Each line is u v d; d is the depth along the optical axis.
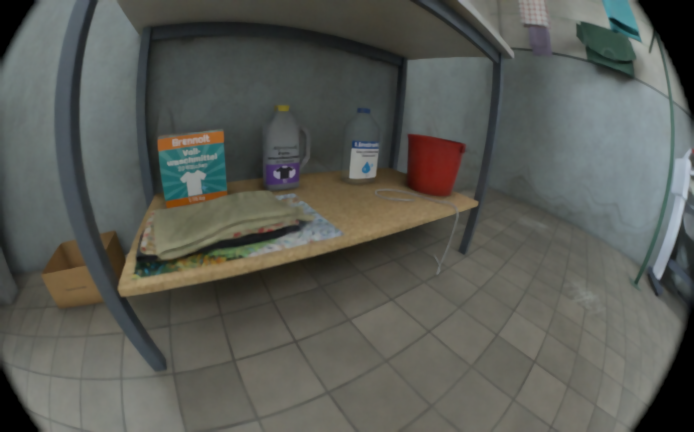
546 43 0.930
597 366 0.237
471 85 1.391
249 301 0.585
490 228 1.129
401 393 0.363
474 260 0.834
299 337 0.495
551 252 0.883
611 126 0.766
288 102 0.825
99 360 0.261
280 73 0.759
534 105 1.401
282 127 0.645
